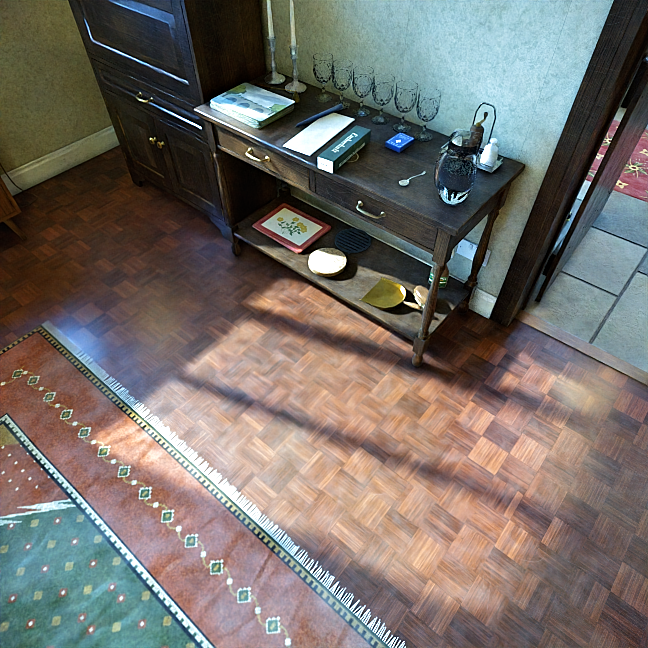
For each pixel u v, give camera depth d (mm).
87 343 2270
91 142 3227
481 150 1770
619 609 1564
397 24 1788
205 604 1575
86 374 2152
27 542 1704
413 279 2280
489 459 1887
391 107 2012
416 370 2156
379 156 1800
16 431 1978
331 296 2449
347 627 1531
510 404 2042
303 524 1736
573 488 1813
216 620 1546
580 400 2052
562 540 1696
